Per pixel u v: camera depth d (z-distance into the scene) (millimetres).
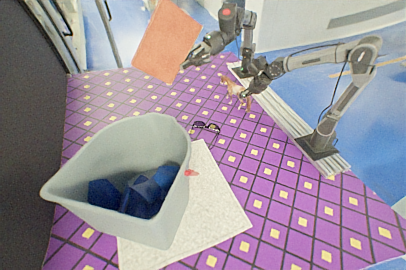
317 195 851
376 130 2219
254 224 765
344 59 712
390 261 1418
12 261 593
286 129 1064
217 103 1241
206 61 755
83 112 1152
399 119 2339
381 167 1901
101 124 1093
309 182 891
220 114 1174
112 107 1187
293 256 699
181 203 695
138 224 525
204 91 1319
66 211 784
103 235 729
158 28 679
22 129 739
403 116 2372
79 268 669
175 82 1377
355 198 848
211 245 710
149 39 687
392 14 3955
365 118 2344
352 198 847
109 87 1315
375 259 711
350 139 2123
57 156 909
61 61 1320
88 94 1261
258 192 851
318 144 940
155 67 742
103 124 1094
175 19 682
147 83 1359
